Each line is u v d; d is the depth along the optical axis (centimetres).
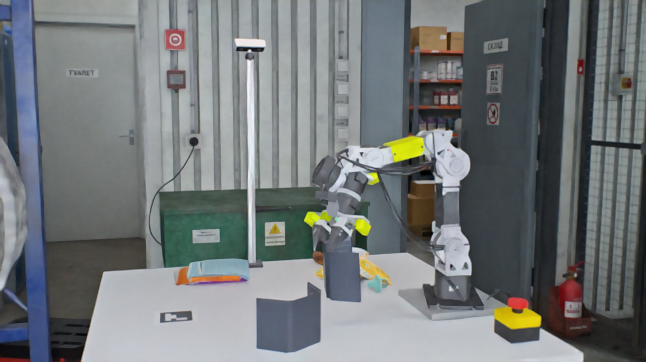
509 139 412.5
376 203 361.1
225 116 317.9
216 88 316.7
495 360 120.9
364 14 346.2
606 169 382.3
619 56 375.2
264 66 320.2
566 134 370.3
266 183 327.7
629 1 372.5
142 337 132.4
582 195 374.0
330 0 326.7
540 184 390.8
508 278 418.7
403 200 365.3
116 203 623.2
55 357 274.1
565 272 381.6
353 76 331.8
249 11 314.9
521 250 403.5
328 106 332.2
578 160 376.3
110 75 607.6
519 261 405.7
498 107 423.7
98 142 612.0
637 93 381.7
